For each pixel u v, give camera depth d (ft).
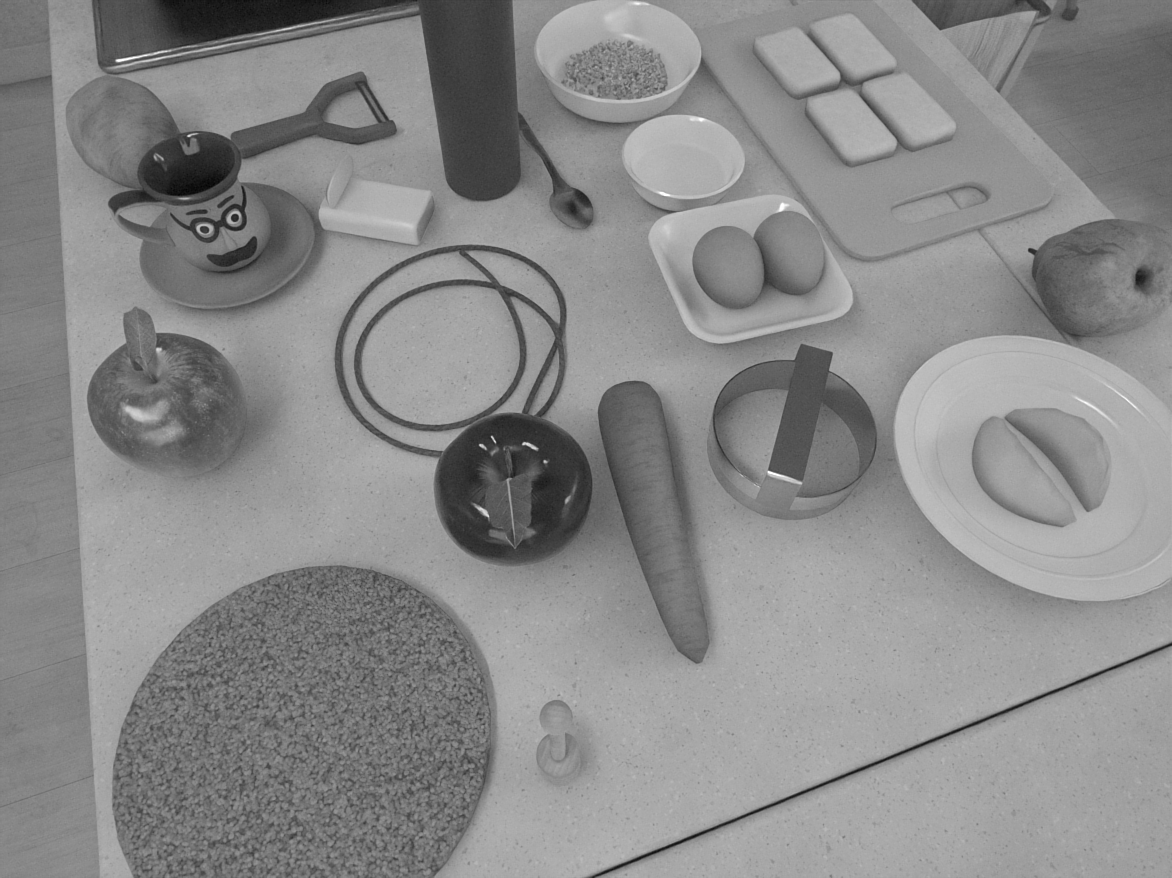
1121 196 5.971
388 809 1.222
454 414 1.612
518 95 2.099
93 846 3.755
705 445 1.584
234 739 1.269
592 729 1.316
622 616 1.411
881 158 1.960
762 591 1.437
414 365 1.670
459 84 1.641
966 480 1.527
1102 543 1.465
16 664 4.167
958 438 1.573
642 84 2.067
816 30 2.157
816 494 1.534
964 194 1.939
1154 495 1.503
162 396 1.350
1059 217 1.904
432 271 1.798
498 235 1.854
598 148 2.003
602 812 1.255
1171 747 1.314
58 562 4.447
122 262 1.799
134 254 1.811
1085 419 1.598
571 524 1.291
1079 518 1.491
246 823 1.210
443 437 1.586
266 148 1.971
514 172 1.887
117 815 1.213
